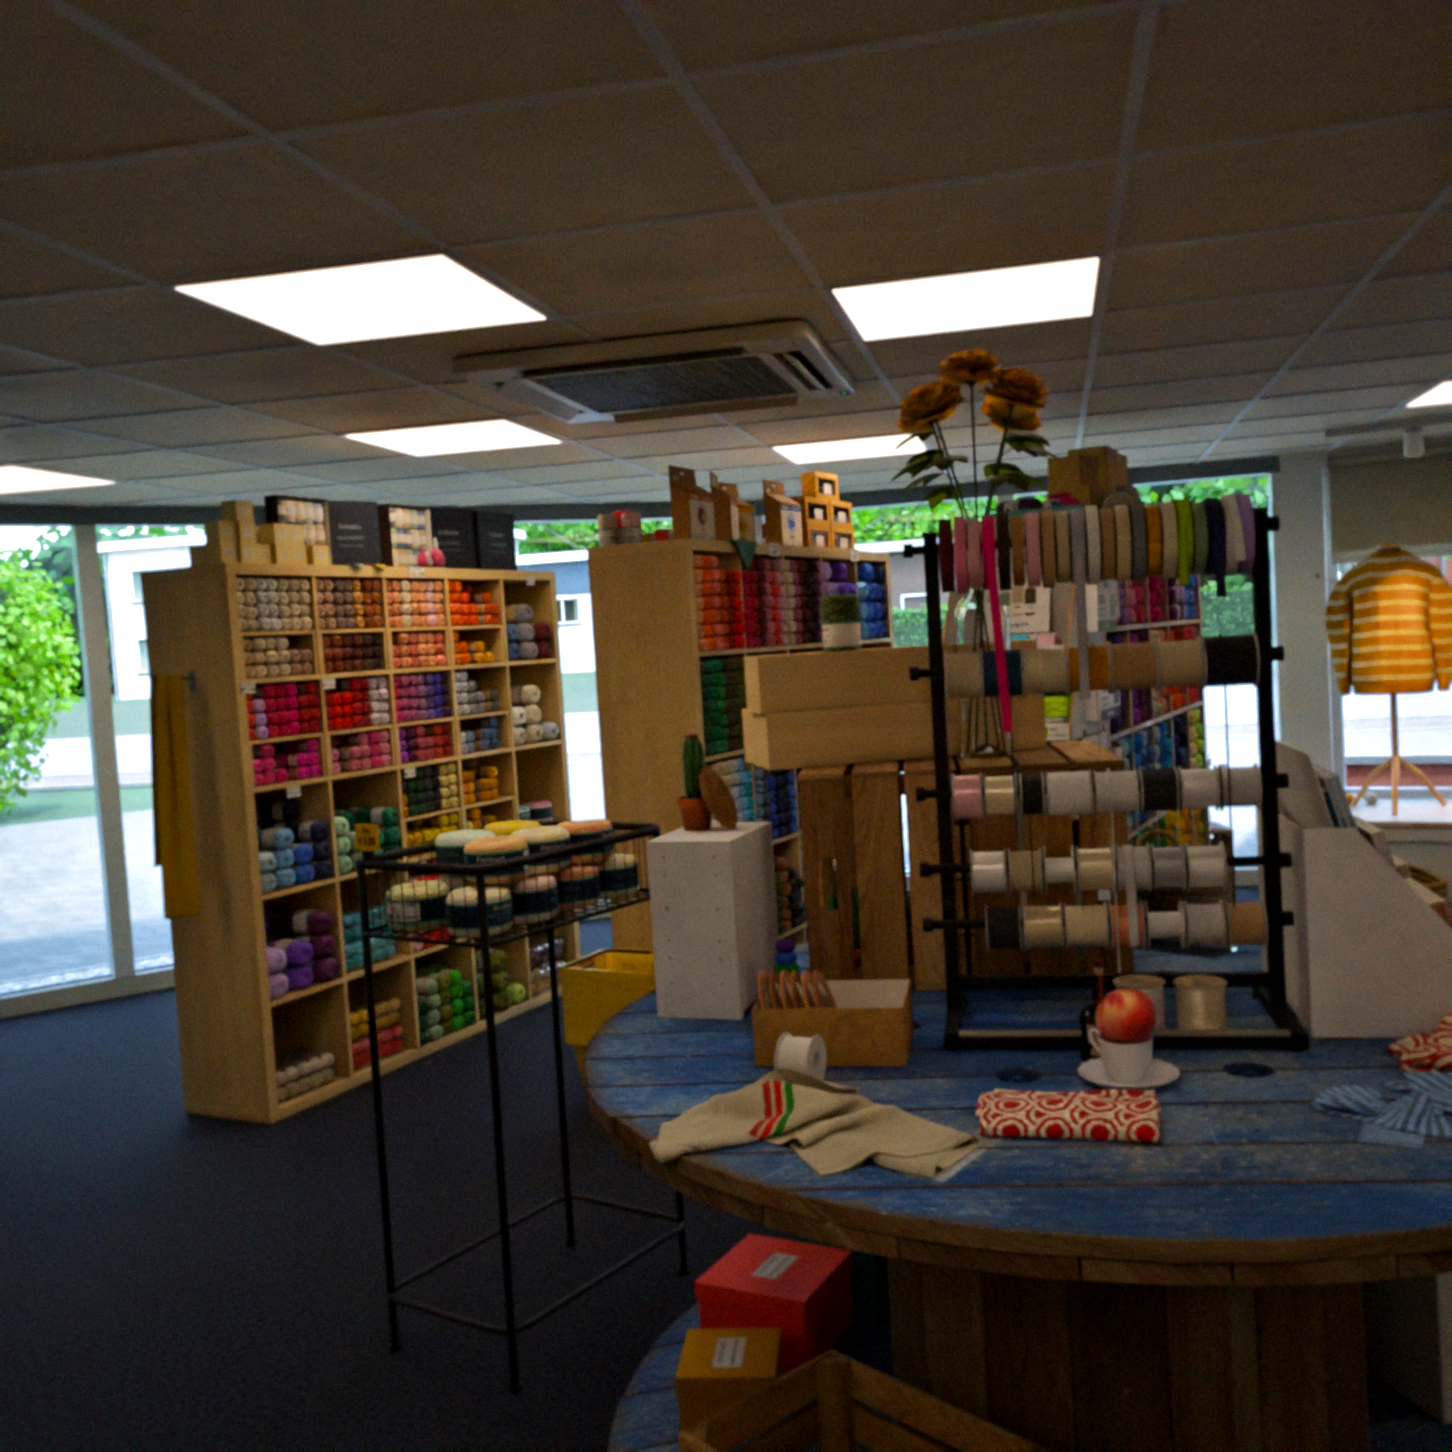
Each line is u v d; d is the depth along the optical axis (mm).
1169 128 2326
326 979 4847
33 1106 4985
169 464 5346
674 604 4662
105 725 6543
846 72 2007
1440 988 2309
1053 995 2706
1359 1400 2315
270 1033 4617
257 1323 3226
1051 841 2740
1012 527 2411
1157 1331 2145
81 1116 4833
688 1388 2552
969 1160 1896
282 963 4673
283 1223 3788
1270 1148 1881
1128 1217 1691
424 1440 2702
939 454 3045
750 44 1893
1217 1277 1626
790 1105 2092
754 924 2754
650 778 4760
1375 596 6781
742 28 1843
